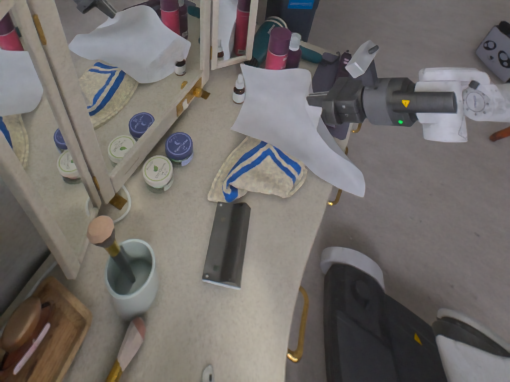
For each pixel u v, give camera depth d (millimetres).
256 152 799
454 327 706
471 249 1373
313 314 1182
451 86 559
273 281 625
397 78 630
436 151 1683
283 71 876
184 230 691
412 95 562
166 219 707
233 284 599
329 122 675
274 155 799
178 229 692
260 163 780
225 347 564
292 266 644
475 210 1477
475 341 690
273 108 934
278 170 772
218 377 548
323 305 1144
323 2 2694
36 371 559
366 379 979
